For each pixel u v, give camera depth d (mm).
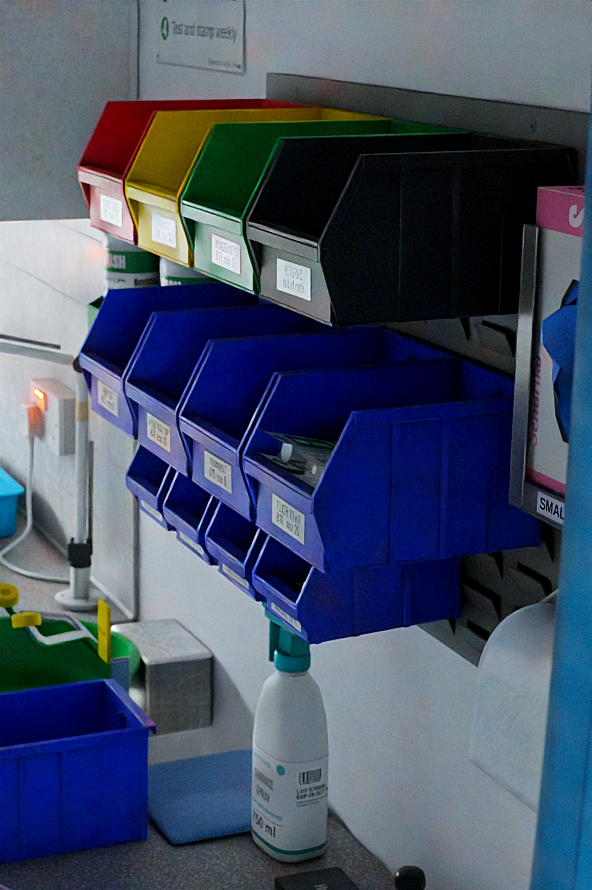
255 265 1441
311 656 1961
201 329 1751
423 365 1521
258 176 1579
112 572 2559
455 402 1386
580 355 665
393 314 1346
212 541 1685
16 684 2297
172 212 1581
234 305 1920
